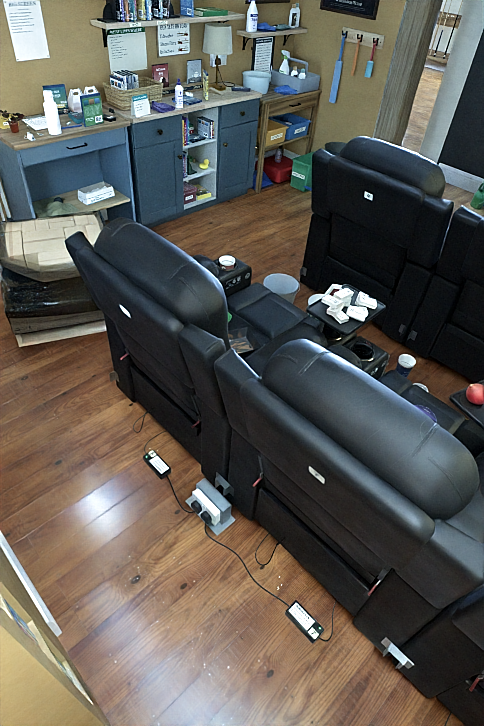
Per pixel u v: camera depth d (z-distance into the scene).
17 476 2.016
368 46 3.596
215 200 3.974
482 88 4.104
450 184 4.680
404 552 1.049
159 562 1.790
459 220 2.080
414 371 2.654
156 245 1.463
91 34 2.878
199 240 3.553
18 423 2.219
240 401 1.307
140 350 1.812
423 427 1.002
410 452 0.983
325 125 4.204
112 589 1.707
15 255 2.444
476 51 4.004
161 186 3.431
